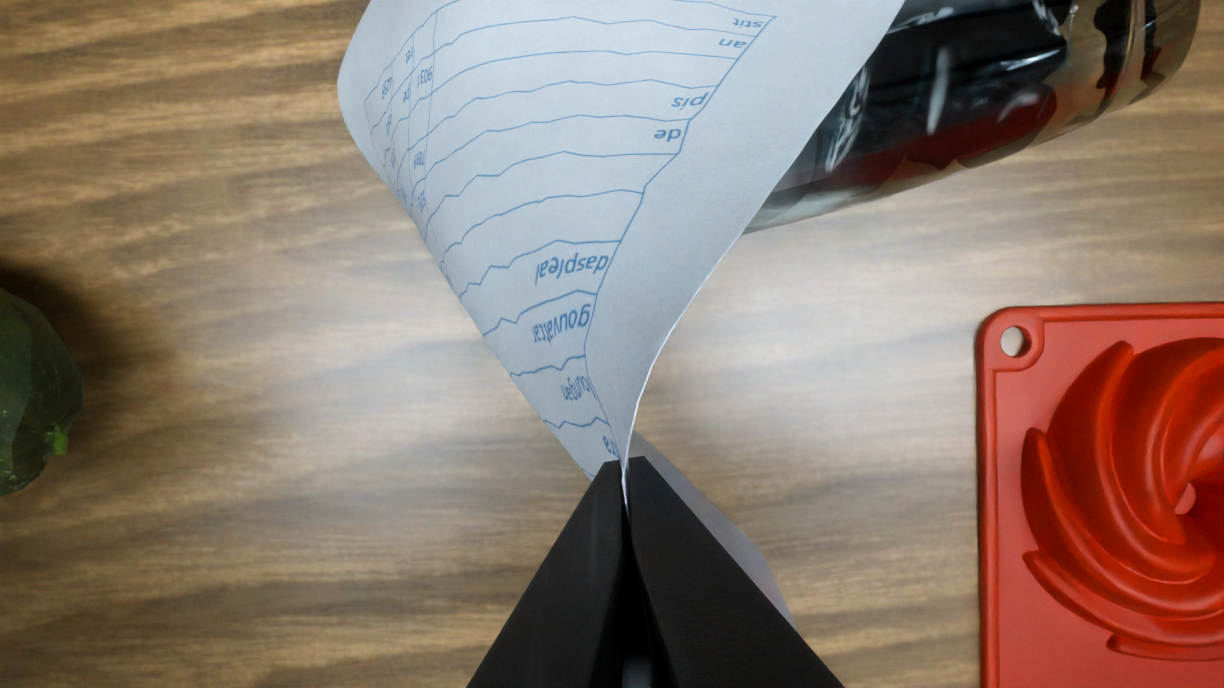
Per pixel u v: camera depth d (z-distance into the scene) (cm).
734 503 25.4
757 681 6.2
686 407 25.4
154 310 25.6
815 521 25.4
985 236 25.1
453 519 25.6
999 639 25.2
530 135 13.6
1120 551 23.0
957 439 25.3
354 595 25.6
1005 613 25.2
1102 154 25.0
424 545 25.6
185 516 25.7
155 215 25.5
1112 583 22.9
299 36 25.3
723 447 25.4
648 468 9.1
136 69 25.4
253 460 25.6
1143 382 23.6
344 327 25.5
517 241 12.6
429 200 16.6
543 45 15.0
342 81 22.8
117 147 25.5
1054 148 25.1
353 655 25.7
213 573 25.7
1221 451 22.7
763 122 11.8
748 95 12.5
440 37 17.1
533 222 12.4
